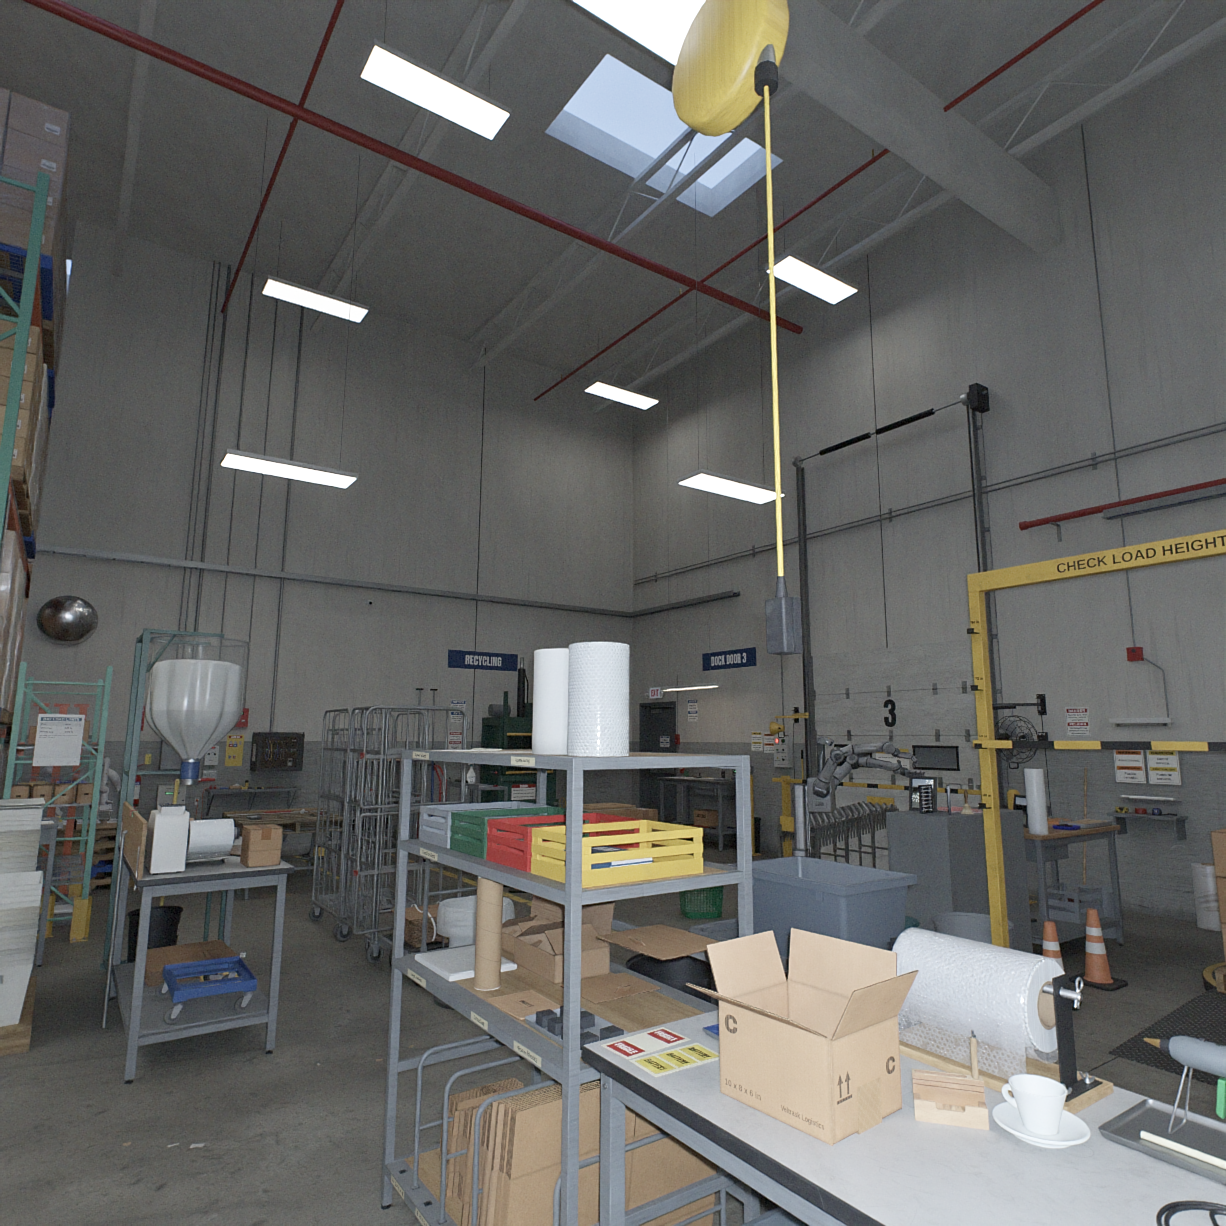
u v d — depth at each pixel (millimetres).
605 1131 1676
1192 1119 1386
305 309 11432
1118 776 7396
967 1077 1412
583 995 2353
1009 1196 1162
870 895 2597
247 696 10326
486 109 6928
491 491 12821
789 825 7544
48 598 9227
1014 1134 1341
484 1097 2688
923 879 5114
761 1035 1435
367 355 11890
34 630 9111
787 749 10707
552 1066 1868
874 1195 1163
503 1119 1864
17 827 4428
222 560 10362
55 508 9379
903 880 2676
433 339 12567
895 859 5297
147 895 3698
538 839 2150
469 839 2650
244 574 10483
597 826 2295
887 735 10379
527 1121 1833
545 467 13488
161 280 10371
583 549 13727
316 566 11053
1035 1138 1290
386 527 11716
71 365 9661
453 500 12407
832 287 9642
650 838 2086
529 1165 1838
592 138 8816
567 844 1907
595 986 2437
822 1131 1317
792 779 10132
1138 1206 1139
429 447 12285
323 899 6512
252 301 11013
